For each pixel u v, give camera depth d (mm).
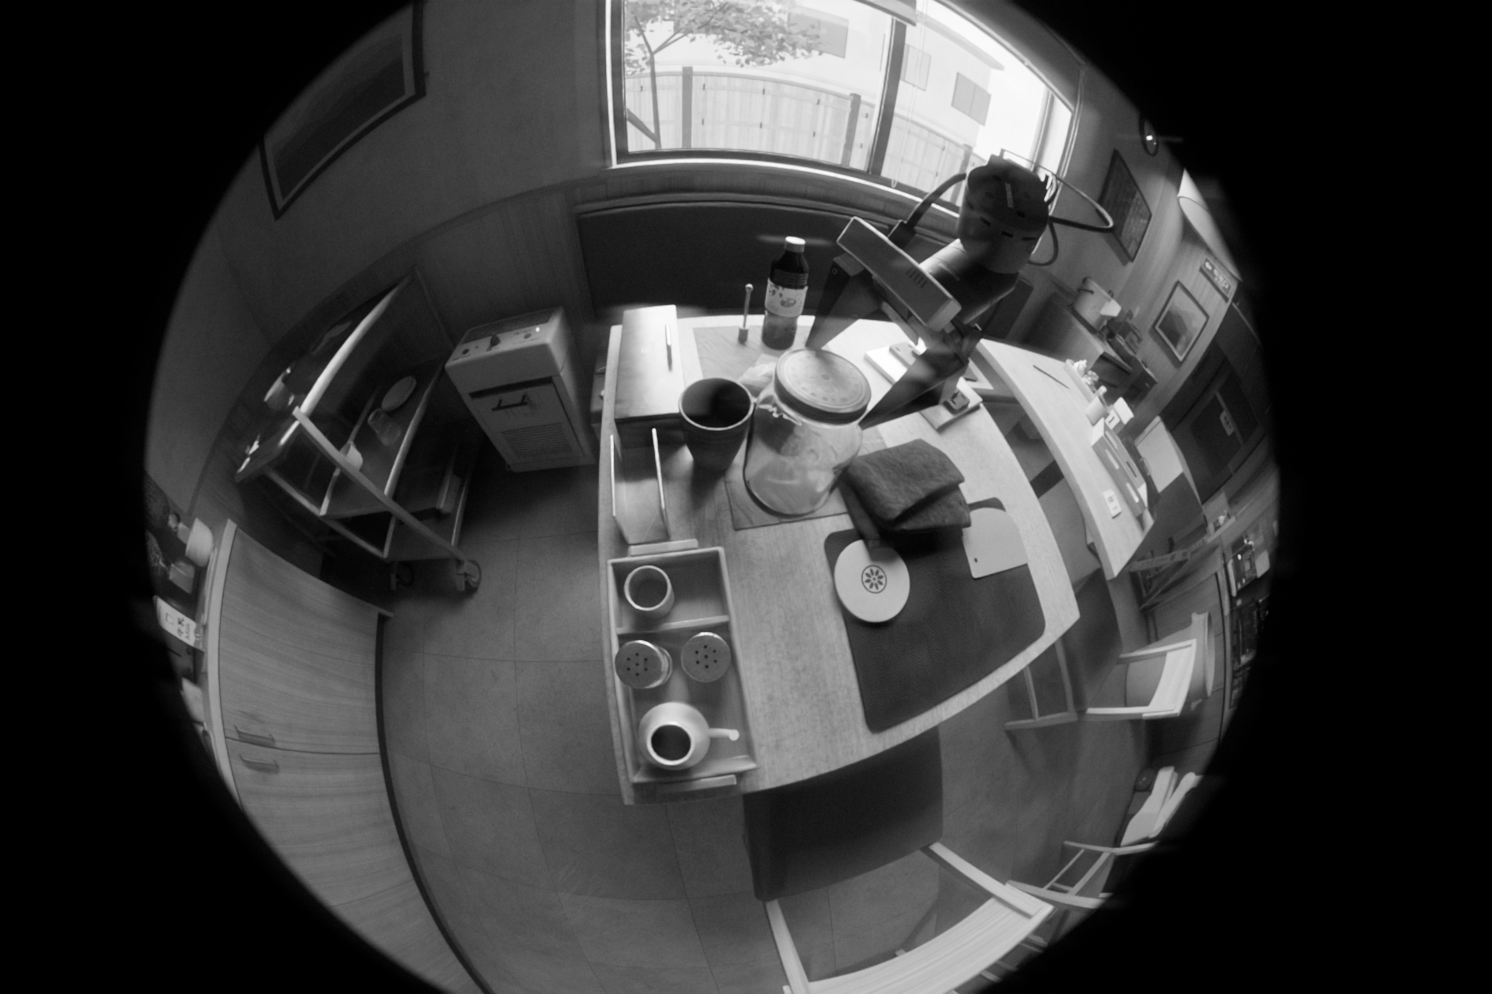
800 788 420
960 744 725
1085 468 474
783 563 364
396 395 794
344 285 520
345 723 416
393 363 901
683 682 290
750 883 515
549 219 701
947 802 603
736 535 380
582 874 496
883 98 446
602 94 399
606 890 468
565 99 386
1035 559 359
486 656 877
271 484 544
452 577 1007
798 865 324
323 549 851
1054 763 543
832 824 372
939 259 177
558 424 1051
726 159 696
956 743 730
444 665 831
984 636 304
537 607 987
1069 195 426
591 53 273
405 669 785
